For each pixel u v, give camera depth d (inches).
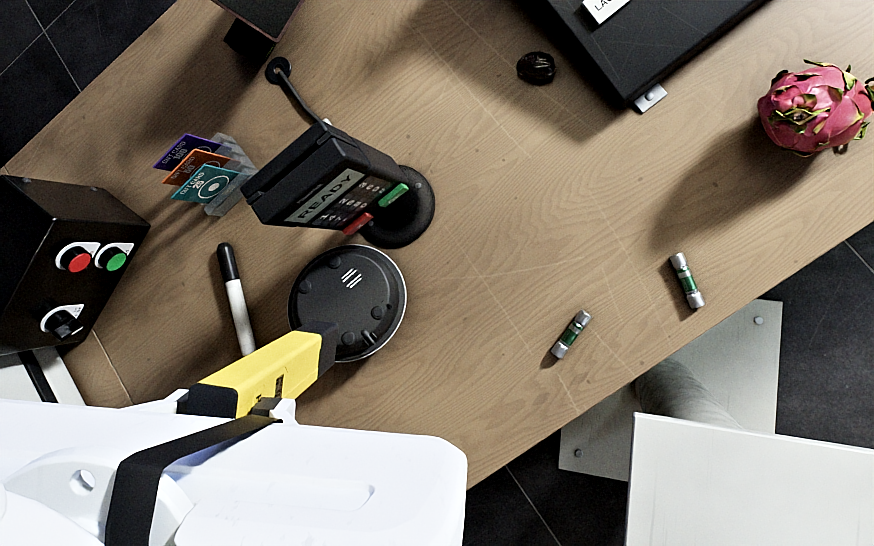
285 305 26.08
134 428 7.53
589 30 21.16
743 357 54.01
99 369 28.49
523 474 58.96
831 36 21.07
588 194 22.94
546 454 58.50
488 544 59.40
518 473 59.09
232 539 5.42
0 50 81.41
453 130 24.56
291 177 16.12
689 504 20.49
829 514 19.38
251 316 26.49
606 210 22.72
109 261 26.15
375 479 6.71
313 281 22.78
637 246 22.33
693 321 21.64
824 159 20.87
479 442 23.41
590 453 56.95
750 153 21.52
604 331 22.44
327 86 26.25
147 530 5.39
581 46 21.30
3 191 23.70
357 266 22.95
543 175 23.45
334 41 26.31
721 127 21.83
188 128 28.06
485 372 23.53
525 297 23.31
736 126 21.70
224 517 5.70
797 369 53.23
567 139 23.29
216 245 27.22
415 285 24.55
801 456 19.70
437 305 24.24
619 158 22.72
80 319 27.58
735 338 54.29
